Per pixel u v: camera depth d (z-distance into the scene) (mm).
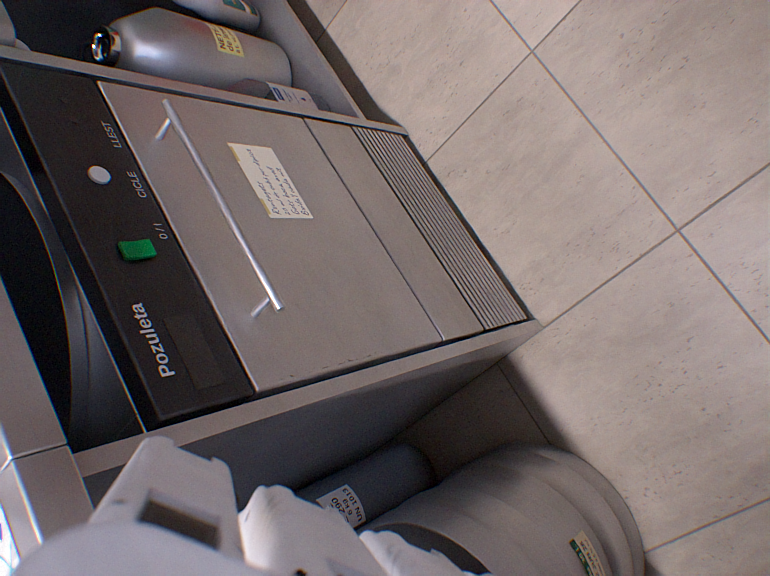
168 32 1084
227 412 596
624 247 1055
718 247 972
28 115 660
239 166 846
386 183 1094
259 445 716
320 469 1188
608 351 1085
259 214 811
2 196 691
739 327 964
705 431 1004
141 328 591
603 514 1023
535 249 1149
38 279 657
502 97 1164
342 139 1087
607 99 1053
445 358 887
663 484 1049
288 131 985
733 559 995
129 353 569
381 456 1271
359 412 881
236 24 1313
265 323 699
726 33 943
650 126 1016
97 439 614
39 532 414
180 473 78
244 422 602
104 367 596
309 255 827
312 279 800
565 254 1116
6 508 438
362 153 1104
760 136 928
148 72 1083
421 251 1028
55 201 626
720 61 950
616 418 1086
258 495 103
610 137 1055
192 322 633
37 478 432
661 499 1052
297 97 1188
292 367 686
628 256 1053
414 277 965
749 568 982
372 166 1099
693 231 991
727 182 958
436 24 1234
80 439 626
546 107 1116
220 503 72
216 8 1262
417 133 1280
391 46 1300
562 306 1127
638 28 1015
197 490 73
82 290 611
